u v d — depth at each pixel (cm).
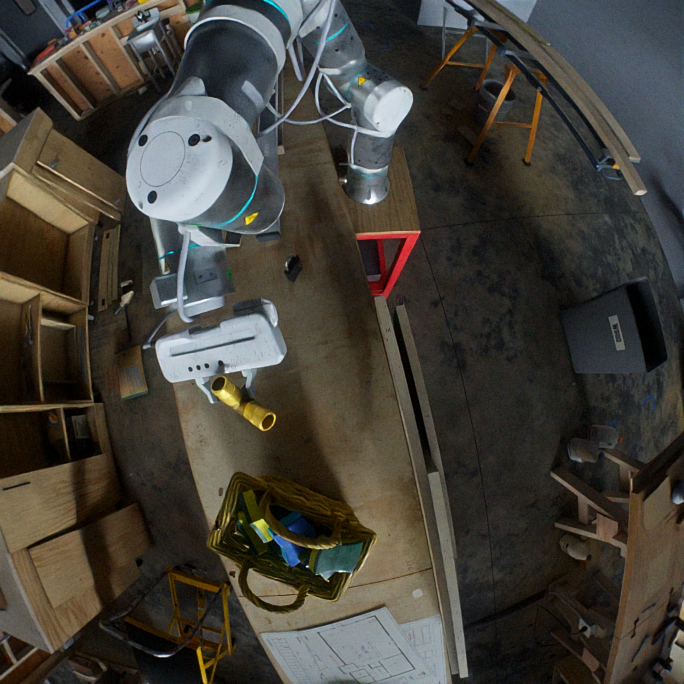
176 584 136.3
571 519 133.4
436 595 57.1
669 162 137.1
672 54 80.7
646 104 131.3
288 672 51.3
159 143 17.3
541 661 116.4
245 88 18.8
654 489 69.8
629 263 174.5
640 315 115.6
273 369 67.5
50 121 102.9
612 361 123.1
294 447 64.6
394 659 52.4
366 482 63.2
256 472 63.5
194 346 37.7
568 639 104.0
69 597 67.8
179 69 17.0
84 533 97.2
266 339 36.7
